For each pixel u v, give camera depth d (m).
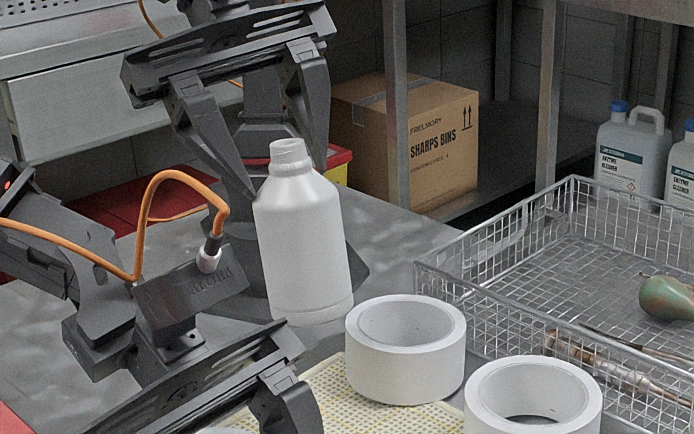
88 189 2.581
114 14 1.929
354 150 2.769
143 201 0.532
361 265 1.178
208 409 0.560
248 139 1.085
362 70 3.126
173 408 0.590
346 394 0.806
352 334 0.790
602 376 0.804
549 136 2.681
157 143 2.682
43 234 0.532
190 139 0.672
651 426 0.764
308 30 0.692
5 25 1.849
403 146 2.536
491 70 3.576
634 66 3.169
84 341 0.560
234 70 0.694
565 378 0.742
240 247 1.095
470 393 0.719
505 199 3.309
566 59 3.355
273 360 0.590
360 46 3.085
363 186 2.800
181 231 1.291
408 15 3.187
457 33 3.381
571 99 3.402
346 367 0.817
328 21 0.700
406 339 0.860
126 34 1.846
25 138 1.784
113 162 2.606
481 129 3.330
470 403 0.709
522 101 3.567
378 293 1.137
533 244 1.035
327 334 1.063
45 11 1.891
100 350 0.560
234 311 1.093
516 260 1.005
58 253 0.573
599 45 3.237
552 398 0.760
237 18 0.657
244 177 0.661
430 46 3.308
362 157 2.755
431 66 3.345
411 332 0.857
